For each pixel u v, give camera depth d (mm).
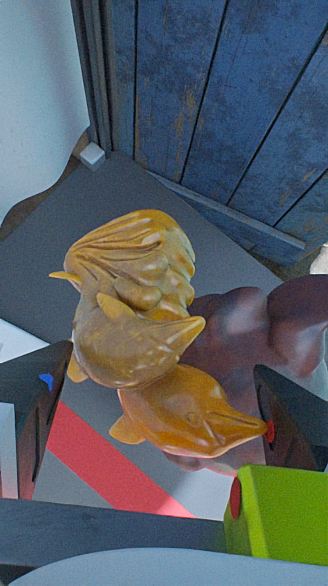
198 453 126
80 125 420
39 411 104
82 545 63
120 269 167
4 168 353
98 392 382
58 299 397
